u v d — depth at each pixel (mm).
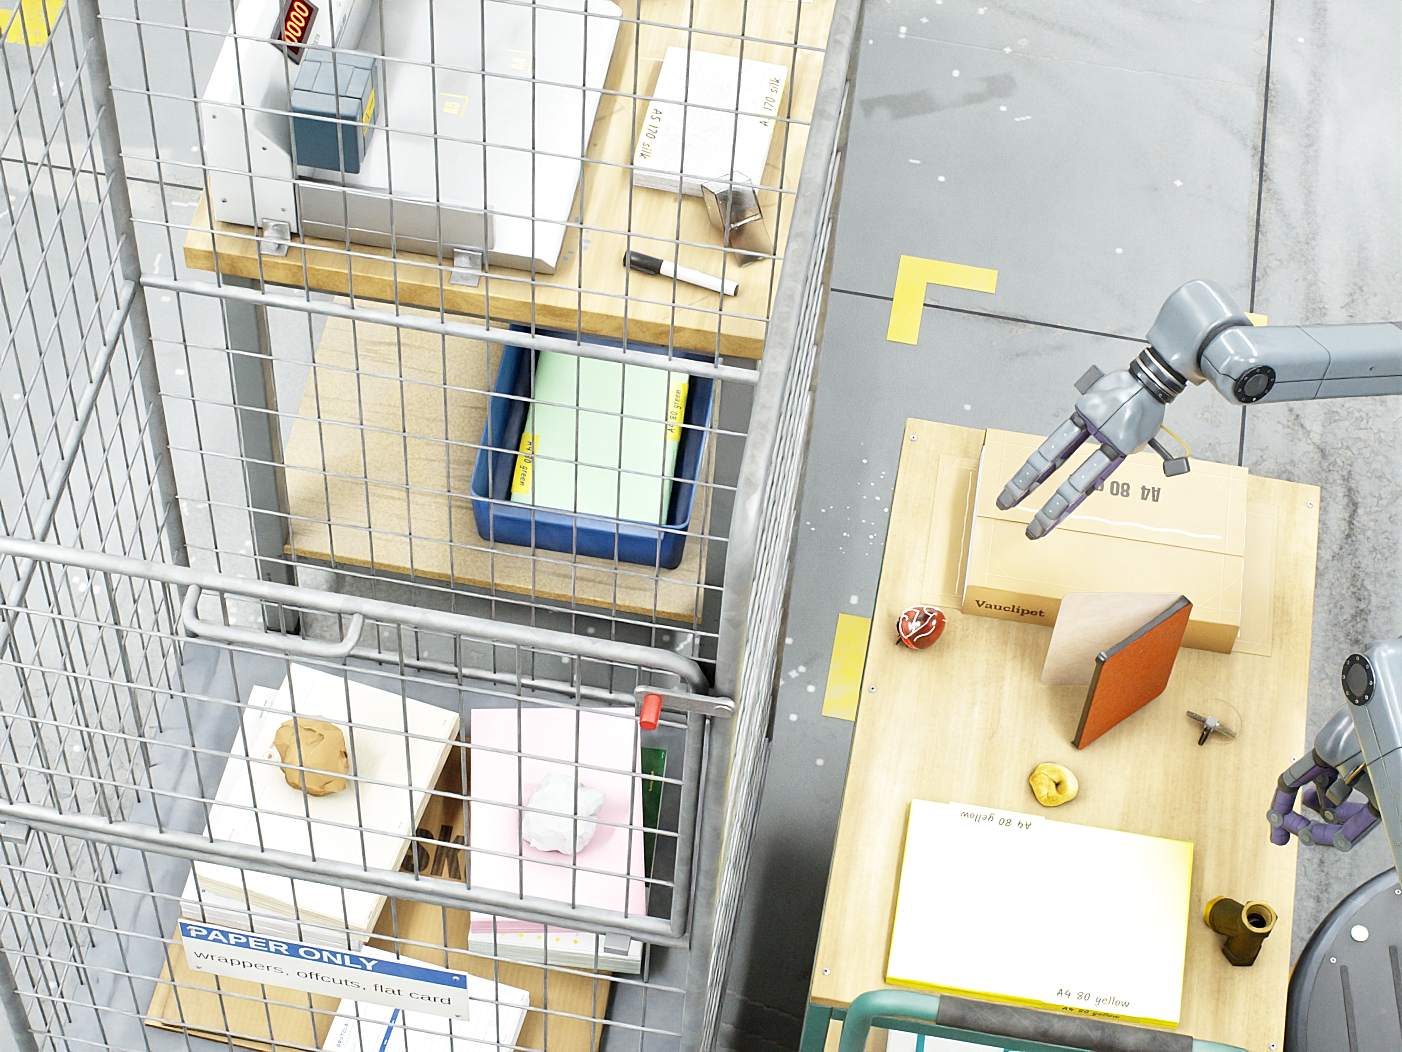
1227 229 4569
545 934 2844
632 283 3351
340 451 3978
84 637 4049
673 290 3093
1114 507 3215
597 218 3406
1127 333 4438
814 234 2403
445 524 3916
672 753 3750
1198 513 3215
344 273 3347
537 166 3401
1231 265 4526
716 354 3167
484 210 3038
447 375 4060
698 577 3516
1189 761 3097
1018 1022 2713
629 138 3480
